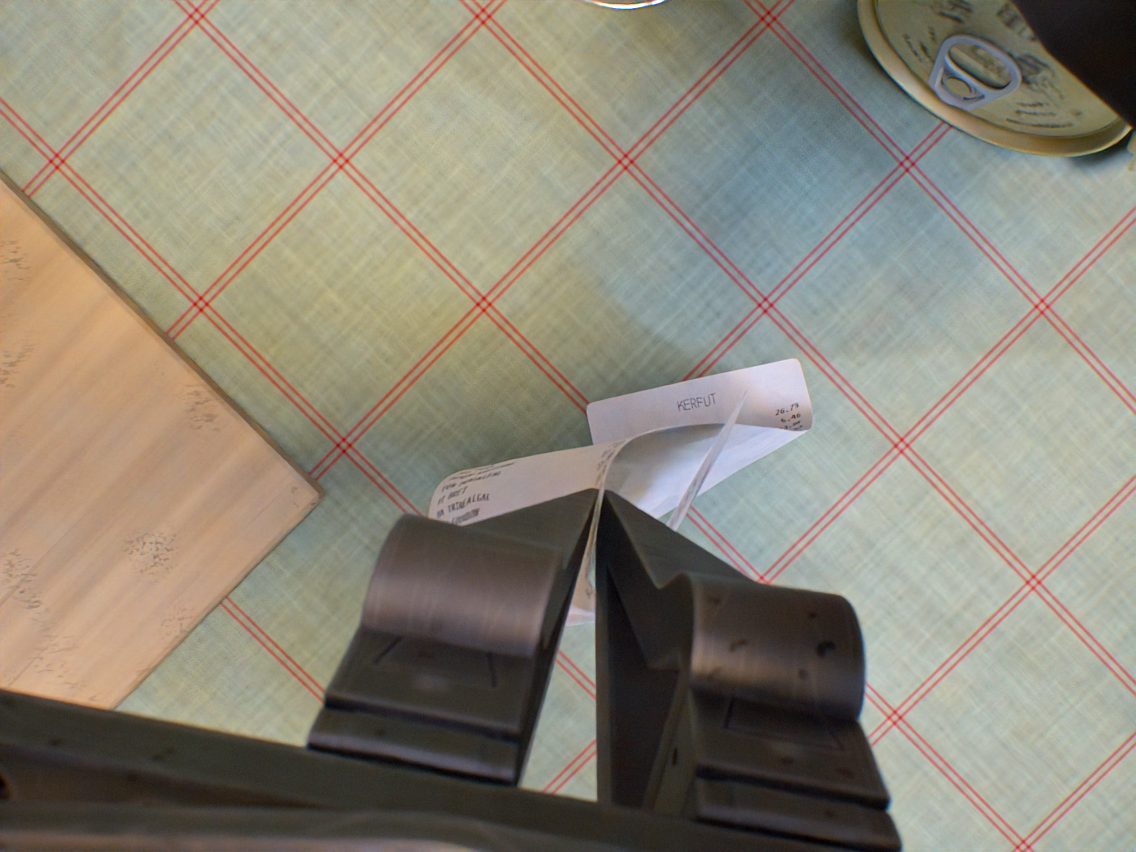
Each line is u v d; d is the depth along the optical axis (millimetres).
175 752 74
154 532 284
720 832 77
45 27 286
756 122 291
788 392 292
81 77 287
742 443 241
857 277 294
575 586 160
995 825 305
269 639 298
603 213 292
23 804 58
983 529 299
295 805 72
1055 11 111
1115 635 302
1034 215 293
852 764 87
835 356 295
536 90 289
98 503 283
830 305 294
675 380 295
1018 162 292
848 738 91
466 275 292
